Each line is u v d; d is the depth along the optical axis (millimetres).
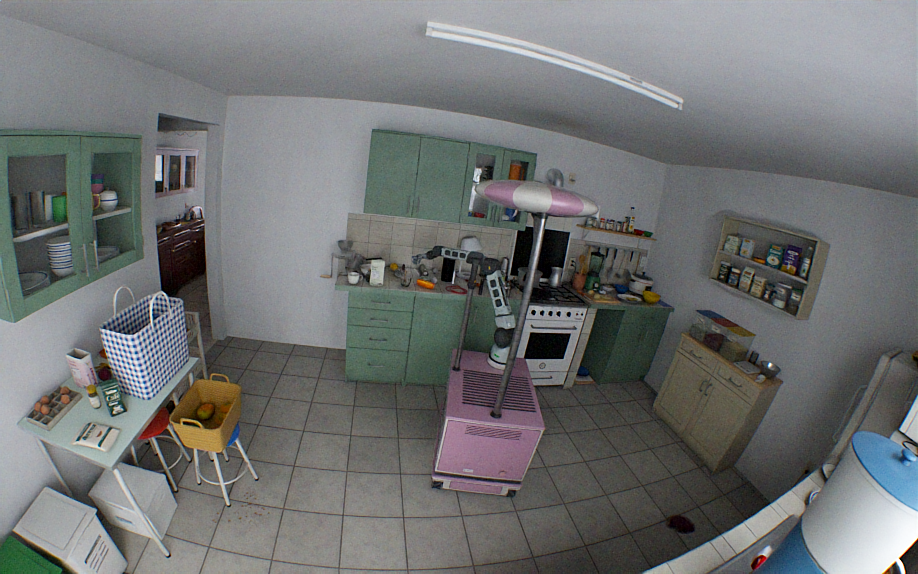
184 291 3936
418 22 1061
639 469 1939
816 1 275
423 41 1248
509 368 1557
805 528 291
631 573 1159
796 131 928
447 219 2703
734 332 1880
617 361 2993
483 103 2275
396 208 2640
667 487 1733
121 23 827
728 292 2247
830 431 1078
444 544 1424
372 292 2492
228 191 2753
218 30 1094
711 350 2077
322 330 3211
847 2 213
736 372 1773
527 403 1768
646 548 1297
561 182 2829
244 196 2784
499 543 1438
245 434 1963
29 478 674
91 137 877
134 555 913
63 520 639
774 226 1801
